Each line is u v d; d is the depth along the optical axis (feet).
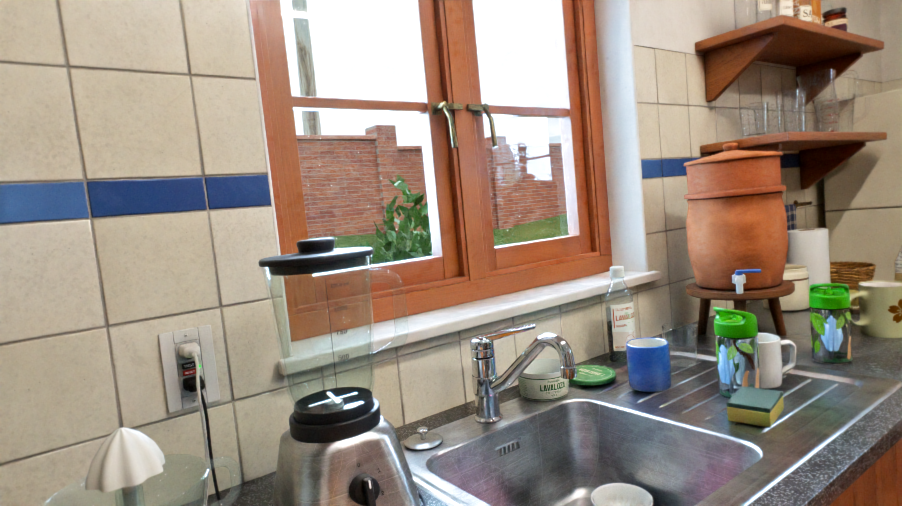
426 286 4.080
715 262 4.468
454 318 3.726
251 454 2.975
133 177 2.644
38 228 2.433
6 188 2.370
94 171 2.551
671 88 5.252
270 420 3.034
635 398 3.640
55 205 2.468
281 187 3.438
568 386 3.930
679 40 5.321
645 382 3.693
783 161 6.620
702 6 5.551
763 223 4.302
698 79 5.523
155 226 2.698
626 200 5.126
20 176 2.396
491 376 3.385
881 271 6.684
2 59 2.361
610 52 5.070
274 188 3.399
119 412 2.622
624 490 3.385
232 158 2.905
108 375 2.589
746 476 2.514
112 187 2.592
